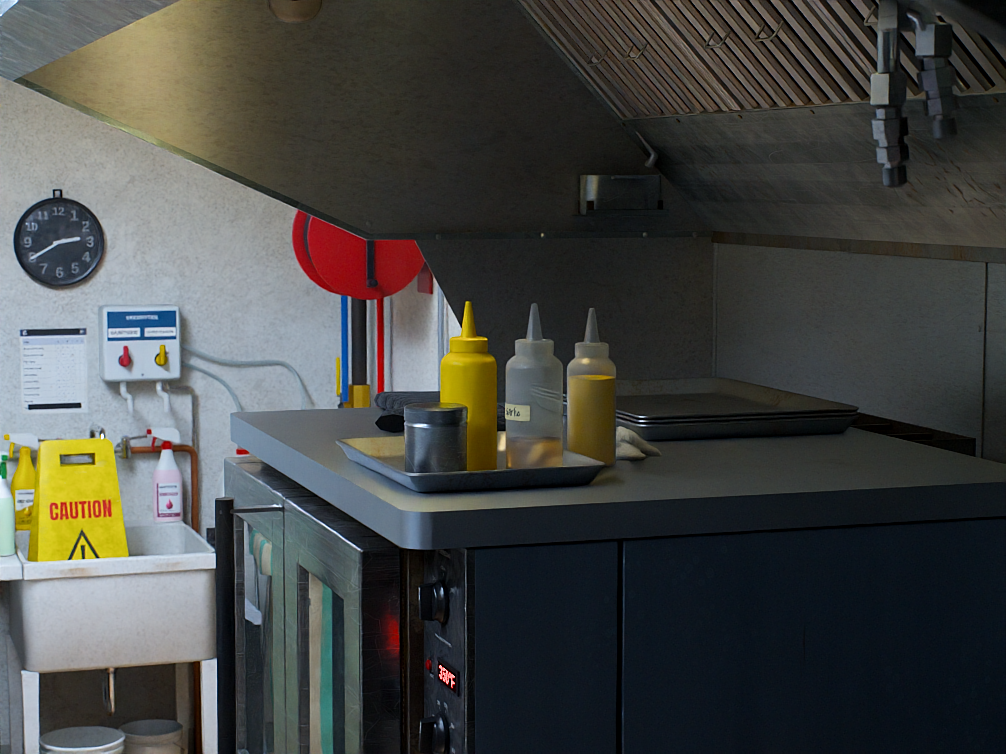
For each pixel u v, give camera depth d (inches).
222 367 252.87
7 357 244.55
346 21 141.15
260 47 139.43
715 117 132.19
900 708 92.56
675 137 141.05
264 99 139.84
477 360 93.80
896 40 65.67
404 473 89.11
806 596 90.53
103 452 231.28
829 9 107.78
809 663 90.88
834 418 109.70
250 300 253.22
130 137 246.78
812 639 90.82
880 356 128.41
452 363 93.88
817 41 112.10
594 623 87.42
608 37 136.37
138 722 245.75
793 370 139.91
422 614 88.07
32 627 223.26
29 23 99.00
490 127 145.13
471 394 93.76
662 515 87.88
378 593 90.93
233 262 252.12
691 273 151.02
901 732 92.69
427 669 90.34
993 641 93.79
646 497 88.41
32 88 134.57
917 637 92.50
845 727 91.75
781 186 132.95
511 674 86.43
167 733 240.23
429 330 223.41
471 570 85.48
